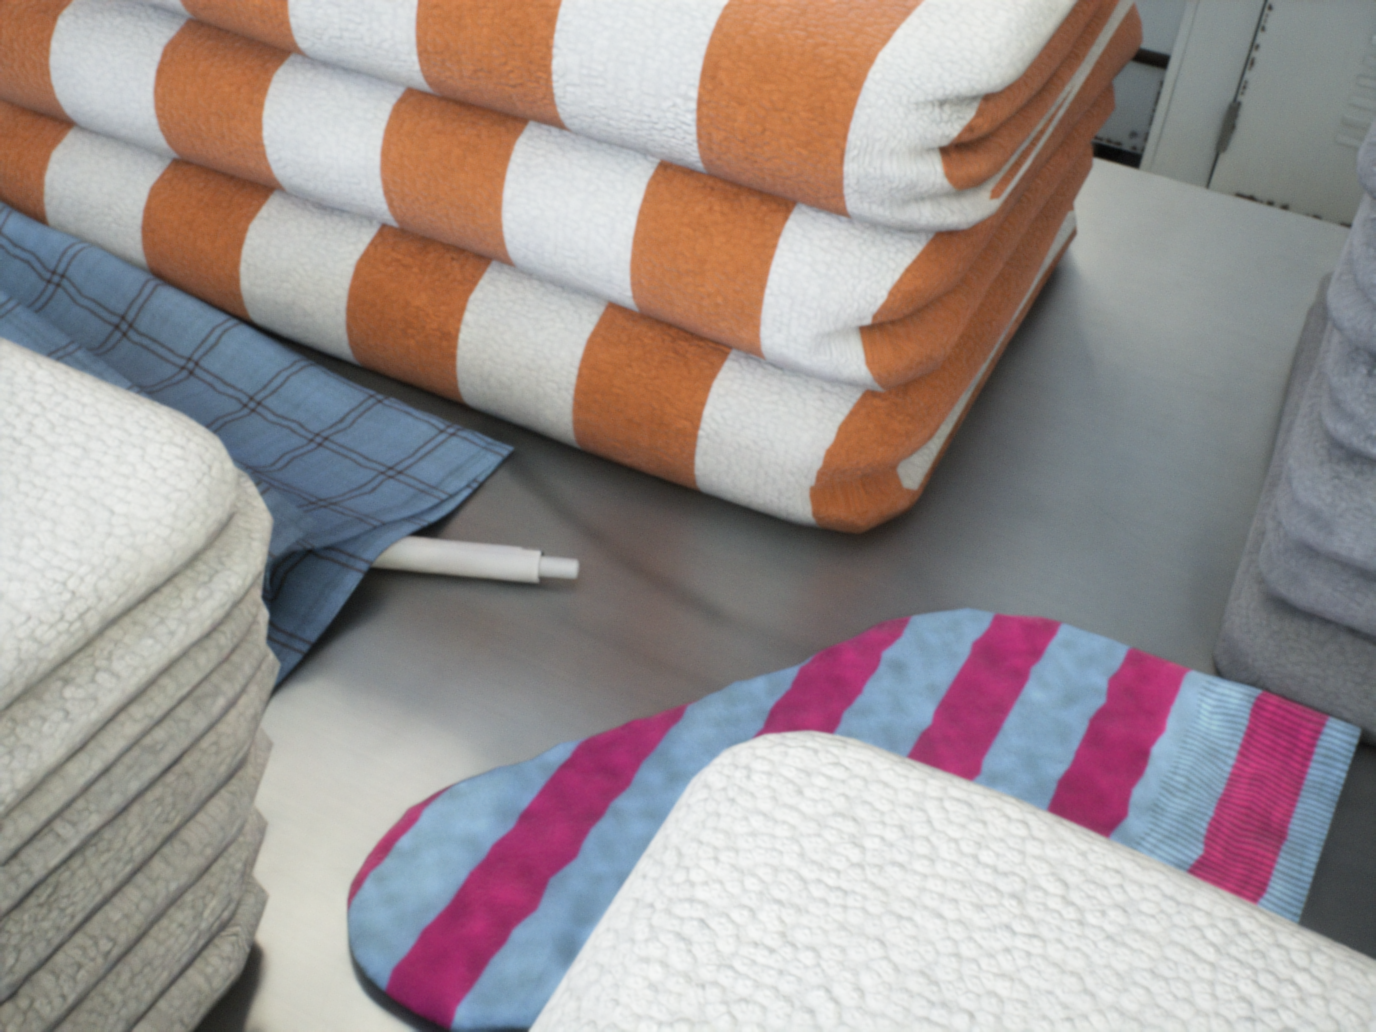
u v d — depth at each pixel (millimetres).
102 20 521
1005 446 556
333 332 539
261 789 419
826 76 396
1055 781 431
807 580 496
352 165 492
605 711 449
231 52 504
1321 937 211
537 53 428
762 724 440
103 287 558
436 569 481
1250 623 459
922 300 444
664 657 467
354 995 375
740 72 403
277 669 330
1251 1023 197
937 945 201
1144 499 539
